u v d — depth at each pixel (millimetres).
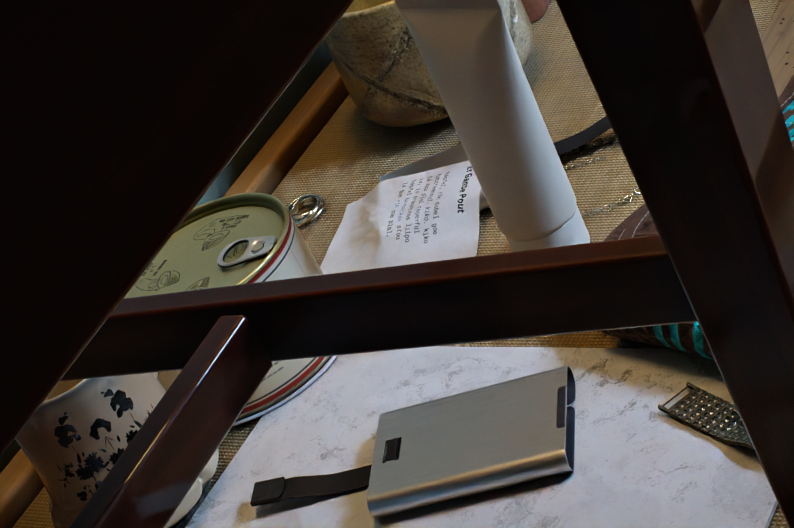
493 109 831
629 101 497
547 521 739
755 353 543
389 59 1008
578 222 878
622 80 493
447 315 592
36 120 270
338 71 1059
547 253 570
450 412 802
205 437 598
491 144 843
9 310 264
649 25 477
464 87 832
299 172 1071
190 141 299
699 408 753
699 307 539
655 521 714
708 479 721
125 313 647
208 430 599
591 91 1010
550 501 748
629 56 487
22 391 265
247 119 312
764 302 527
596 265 557
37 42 271
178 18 298
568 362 817
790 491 578
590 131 960
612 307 566
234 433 883
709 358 767
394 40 999
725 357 549
